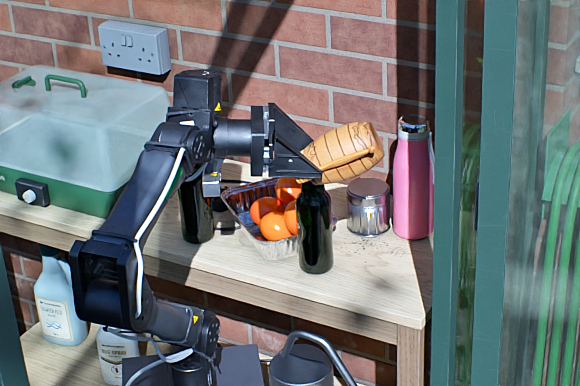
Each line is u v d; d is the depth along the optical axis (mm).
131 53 2247
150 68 2239
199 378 1726
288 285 1862
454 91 1484
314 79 2095
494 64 1401
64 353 2535
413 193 1914
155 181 1512
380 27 1971
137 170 1532
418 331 1767
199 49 2204
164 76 2282
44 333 2570
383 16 1958
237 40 2146
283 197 2009
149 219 1462
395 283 1847
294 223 1903
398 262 1903
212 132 1637
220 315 2519
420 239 1965
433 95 1979
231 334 2529
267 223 1943
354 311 1813
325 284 1856
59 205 2136
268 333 2467
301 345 2224
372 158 1658
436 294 1654
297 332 2150
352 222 1982
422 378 1828
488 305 1577
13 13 2424
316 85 2099
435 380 1731
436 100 1504
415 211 1931
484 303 1577
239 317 2491
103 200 2065
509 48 1385
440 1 1434
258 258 1940
